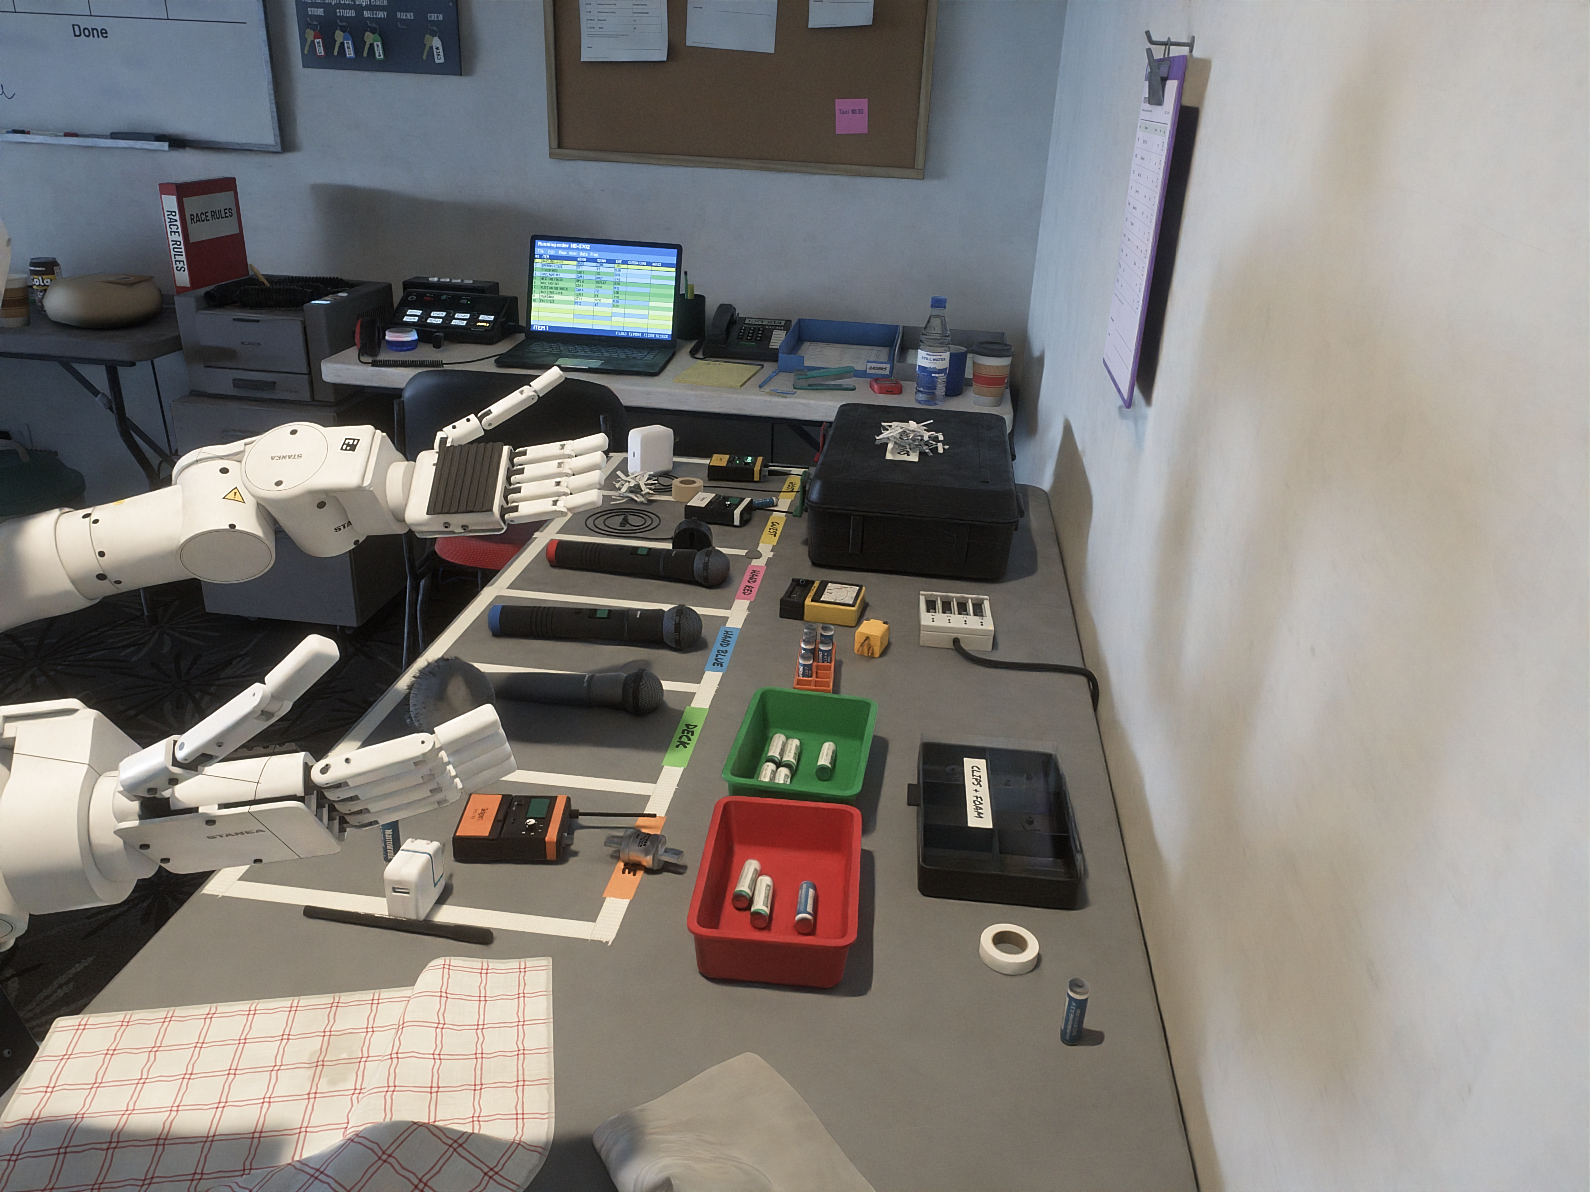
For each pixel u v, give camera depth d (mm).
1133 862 1073
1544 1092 389
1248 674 768
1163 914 940
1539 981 398
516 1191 689
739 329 2829
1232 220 924
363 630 3018
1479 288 489
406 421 2204
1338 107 692
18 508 2905
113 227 3128
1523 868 414
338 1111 736
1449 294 518
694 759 1135
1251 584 780
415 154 2953
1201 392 976
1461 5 533
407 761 548
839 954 837
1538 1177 388
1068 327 2012
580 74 2818
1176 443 1055
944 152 2797
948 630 1374
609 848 1000
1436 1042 466
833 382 2578
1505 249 470
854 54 2726
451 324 2775
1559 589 408
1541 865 403
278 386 2699
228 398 2755
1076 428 1777
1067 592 1560
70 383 3326
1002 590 1552
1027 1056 806
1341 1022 563
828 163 2828
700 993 847
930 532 1544
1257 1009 688
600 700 1195
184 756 489
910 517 1534
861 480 1536
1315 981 601
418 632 3022
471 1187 685
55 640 2891
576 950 882
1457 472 494
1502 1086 415
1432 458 520
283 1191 668
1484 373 478
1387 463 570
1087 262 1830
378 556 2956
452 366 2554
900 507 1535
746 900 923
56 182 3098
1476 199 500
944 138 2784
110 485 3441
